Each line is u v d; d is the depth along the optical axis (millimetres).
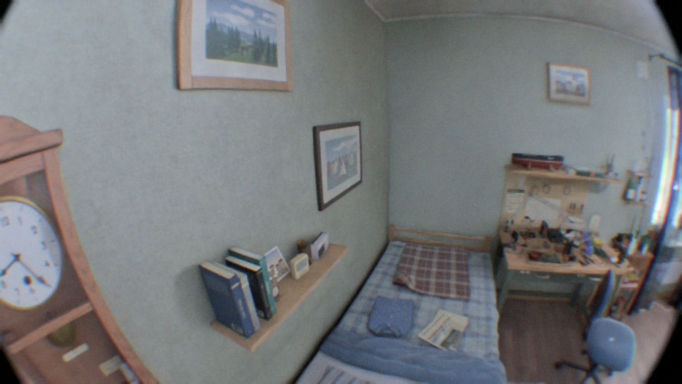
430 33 1775
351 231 1566
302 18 925
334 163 1252
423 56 1859
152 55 440
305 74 993
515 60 1528
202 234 626
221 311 614
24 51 176
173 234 545
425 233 2199
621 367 544
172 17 458
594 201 1439
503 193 1840
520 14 1373
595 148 1357
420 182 2155
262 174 829
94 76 331
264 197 847
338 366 1072
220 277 557
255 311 616
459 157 1949
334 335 1216
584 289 1577
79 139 327
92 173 359
